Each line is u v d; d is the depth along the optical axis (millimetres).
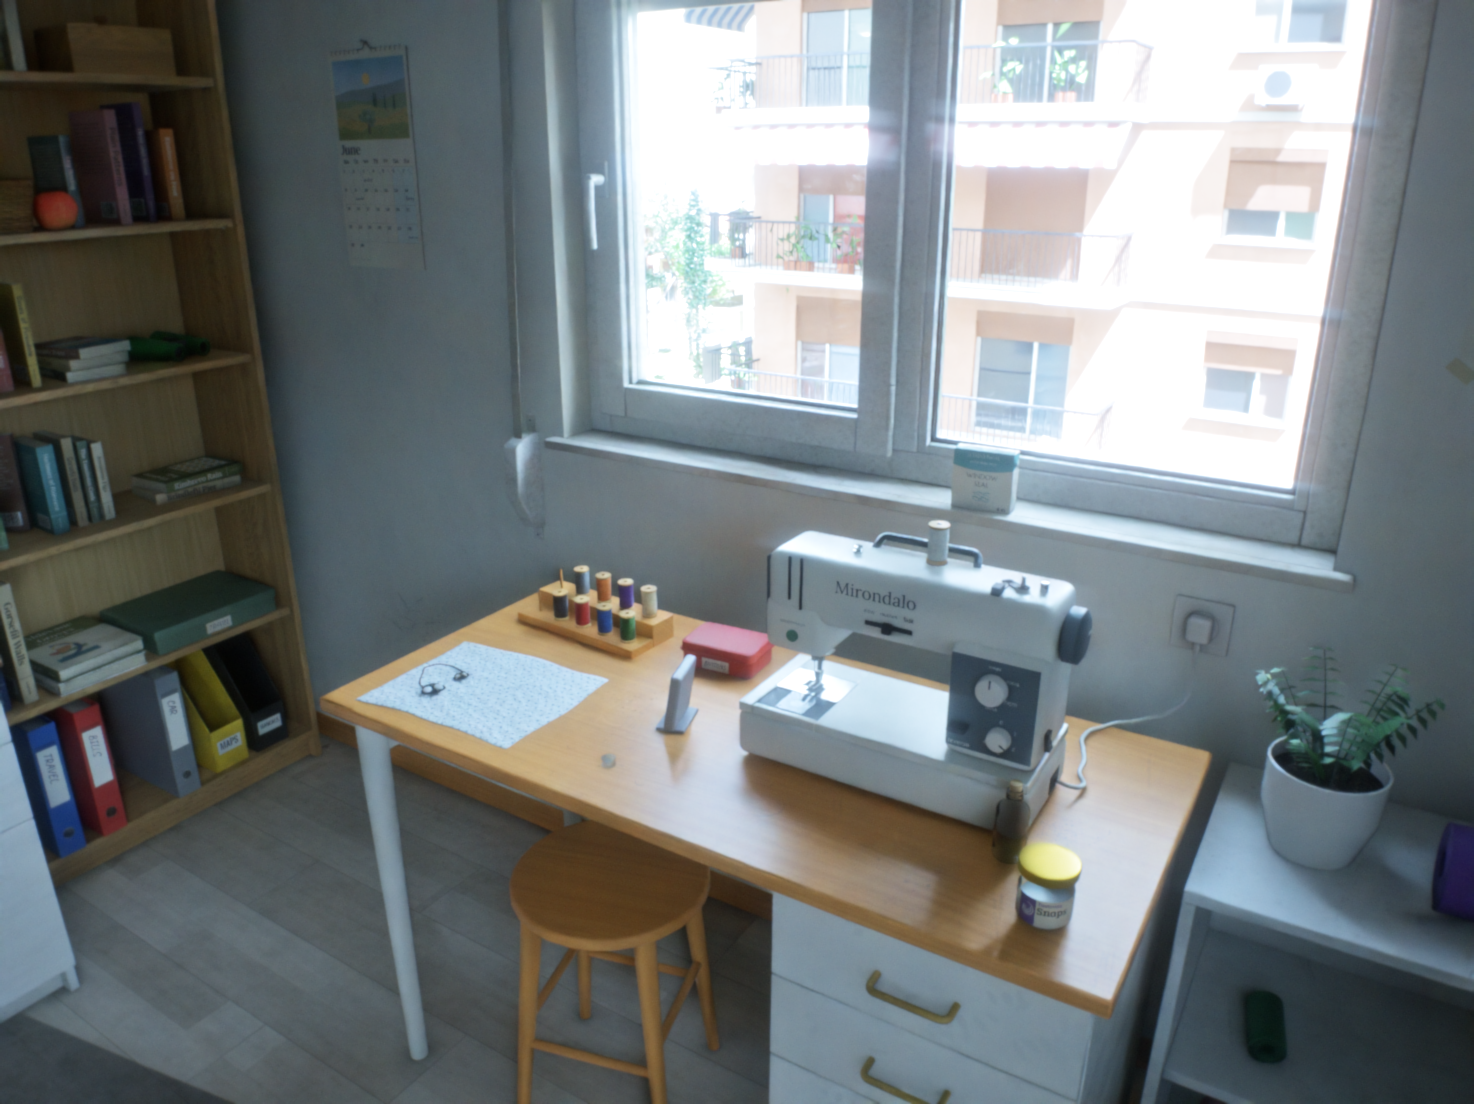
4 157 2198
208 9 2234
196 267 2520
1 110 2174
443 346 2285
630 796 1387
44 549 2174
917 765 1328
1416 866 1358
